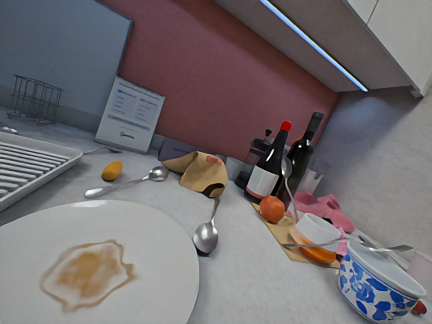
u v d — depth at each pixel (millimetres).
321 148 880
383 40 437
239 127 719
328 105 860
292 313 191
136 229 213
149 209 243
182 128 638
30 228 154
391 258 460
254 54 656
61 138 405
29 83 450
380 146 655
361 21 402
